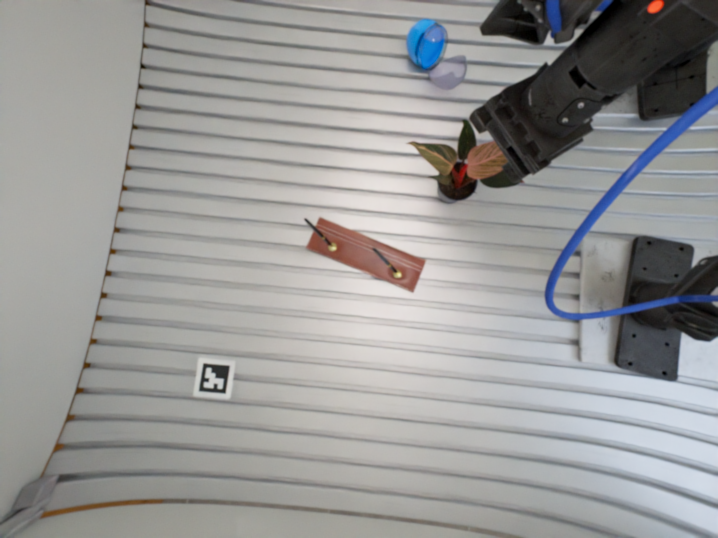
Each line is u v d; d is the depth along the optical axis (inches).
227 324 22.56
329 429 21.78
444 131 24.25
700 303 17.10
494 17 16.68
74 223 20.48
